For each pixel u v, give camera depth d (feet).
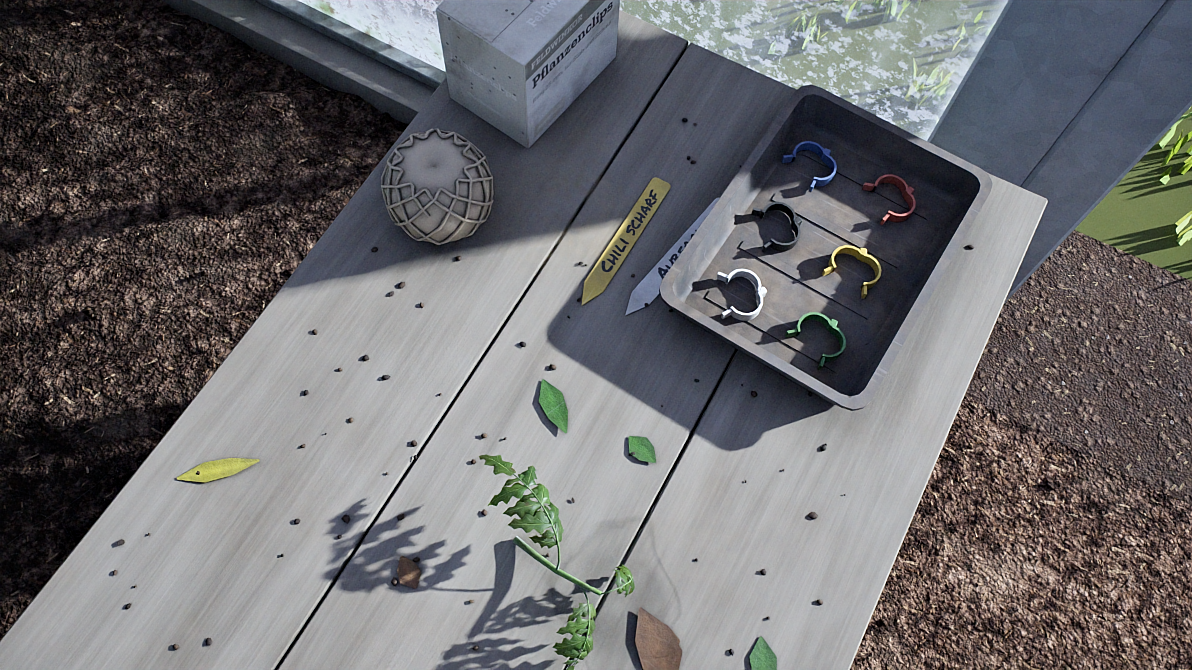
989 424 5.243
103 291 5.124
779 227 2.730
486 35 2.525
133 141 5.481
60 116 5.523
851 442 2.482
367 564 2.321
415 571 2.312
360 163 5.501
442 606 2.287
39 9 5.800
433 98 2.883
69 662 2.215
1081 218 3.556
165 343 4.969
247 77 5.692
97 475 4.699
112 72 5.662
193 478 2.389
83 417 4.812
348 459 2.424
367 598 2.289
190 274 5.164
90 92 5.602
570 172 2.792
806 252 2.699
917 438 2.492
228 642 2.240
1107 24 2.880
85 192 5.365
